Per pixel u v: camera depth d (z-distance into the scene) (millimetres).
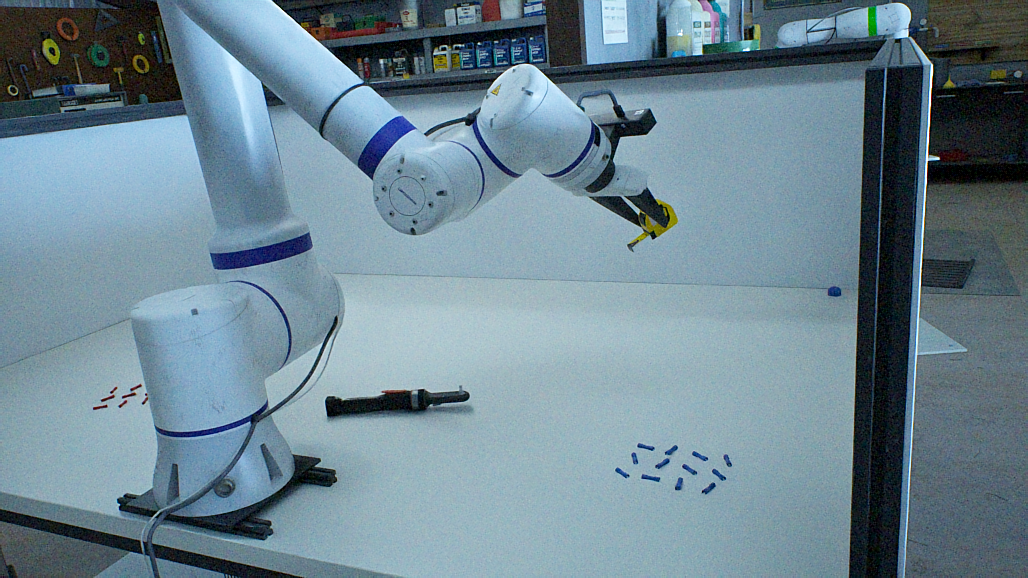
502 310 2020
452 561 1021
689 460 1214
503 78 1077
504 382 1570
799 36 3695
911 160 638
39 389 1766
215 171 1230
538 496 1153
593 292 2100
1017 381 3352
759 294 1960
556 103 1051
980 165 7736
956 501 2561
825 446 1218
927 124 627
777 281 2001
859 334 693
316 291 1310
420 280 2375
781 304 1873
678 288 2067
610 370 1581
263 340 1179
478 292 2197
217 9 1009
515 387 1541
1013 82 7068
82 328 2126
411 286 2319
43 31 9090
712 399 1412
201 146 1228
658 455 1237
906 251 659
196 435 1119
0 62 8694
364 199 2432
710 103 1944
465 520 1109
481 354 1731
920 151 634
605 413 1396
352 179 2429
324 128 1013
